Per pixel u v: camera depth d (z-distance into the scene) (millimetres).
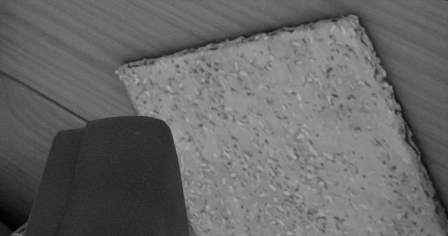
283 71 356
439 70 324
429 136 339
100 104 434
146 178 99
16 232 440
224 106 381
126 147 104
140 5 391
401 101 339
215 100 382
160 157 104
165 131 111
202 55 375
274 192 387
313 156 367
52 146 108
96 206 93
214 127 390
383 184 353
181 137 404
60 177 100
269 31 359
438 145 338
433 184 348
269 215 395
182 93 392
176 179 108
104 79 425
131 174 99
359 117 345
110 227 89
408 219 353
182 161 410
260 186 390
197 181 411
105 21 408
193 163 407
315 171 369
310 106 356
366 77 335
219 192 406
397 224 358
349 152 356
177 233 102
